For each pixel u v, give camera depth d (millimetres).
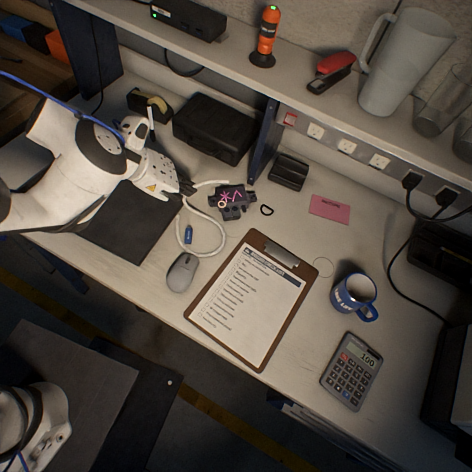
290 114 678
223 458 1326
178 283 729
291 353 716
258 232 866
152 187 636
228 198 881
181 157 971
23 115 999
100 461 1256
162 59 1078
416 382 721
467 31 636
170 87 1107
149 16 733
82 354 756
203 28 686
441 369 701
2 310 1503
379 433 657
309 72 707
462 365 649
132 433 1317
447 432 637
